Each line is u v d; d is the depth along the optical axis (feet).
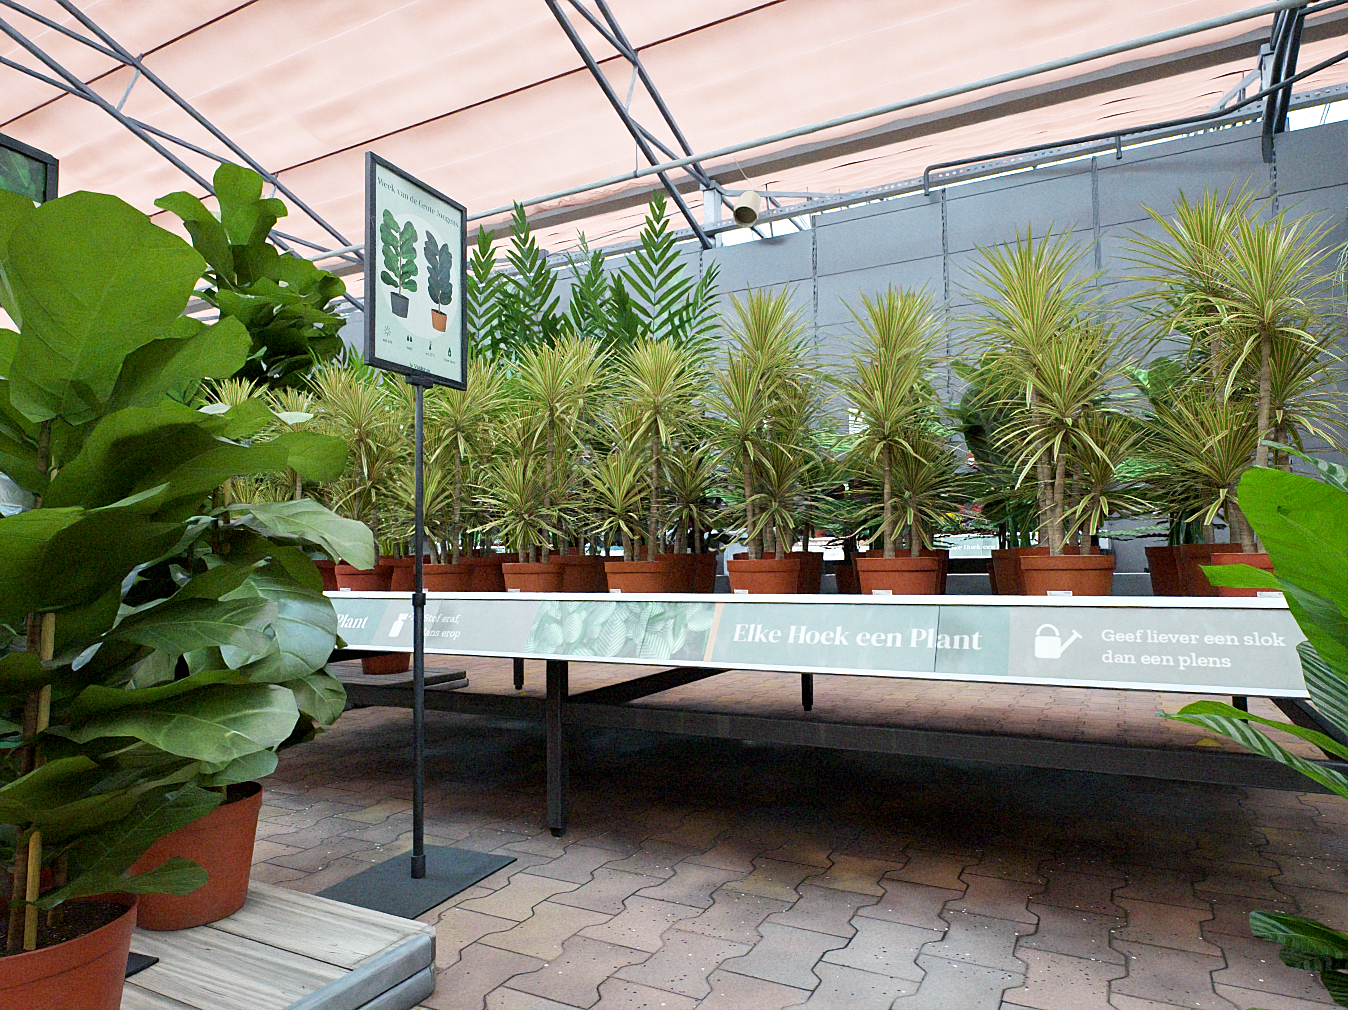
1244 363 5.886
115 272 2.862
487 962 4.549
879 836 6.498
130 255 2.854
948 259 20.394
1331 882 5.468
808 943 4.716
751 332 6.399
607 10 19.138
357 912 4.549
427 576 7.556
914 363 5.505
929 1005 4.047
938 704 12.207
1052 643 4.745
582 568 8.177
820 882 5.597
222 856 4.463
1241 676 4.262
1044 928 4.860
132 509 2.763
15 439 2.889
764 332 6.472
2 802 2.691
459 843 6.482
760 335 6.423
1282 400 4.944
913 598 5.238
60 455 2.915
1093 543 9.691
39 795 2.759
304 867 6.017
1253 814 6.901
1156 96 23.111
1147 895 5.305
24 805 2.809
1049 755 4.983
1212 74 21.104
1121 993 4.131
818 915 5.082
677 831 6.689
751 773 8.456
